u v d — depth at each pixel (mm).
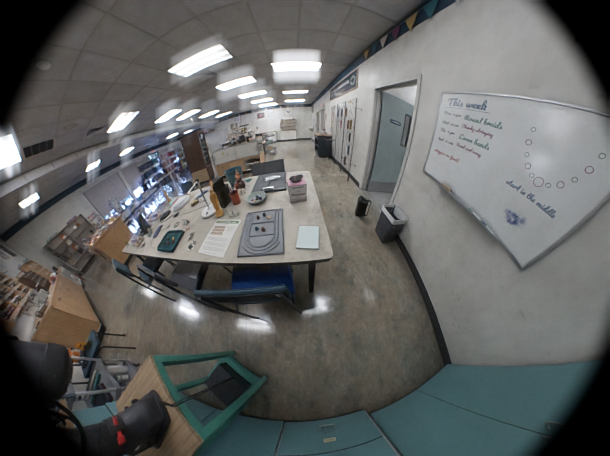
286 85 2712
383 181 2316
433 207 853
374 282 1146
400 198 1369
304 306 1006
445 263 693
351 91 1686
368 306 968
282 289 373
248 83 1954
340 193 2359
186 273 661
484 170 262
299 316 934
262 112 6498
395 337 682
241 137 2589
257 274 750
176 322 595
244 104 4232
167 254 477
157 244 518
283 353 666
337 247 1489
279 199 871
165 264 1072
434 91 352
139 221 485
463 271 481
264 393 355
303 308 991
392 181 2321
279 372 527
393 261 1307
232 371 379
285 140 8260
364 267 1285
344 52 838
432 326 631
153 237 552
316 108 5272
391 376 405
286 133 7814
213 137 6801
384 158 1951
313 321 901
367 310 939
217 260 510
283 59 1103
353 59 1009
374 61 703
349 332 804
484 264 301
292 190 776
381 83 880
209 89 1438
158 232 599
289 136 8020
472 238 430
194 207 855
